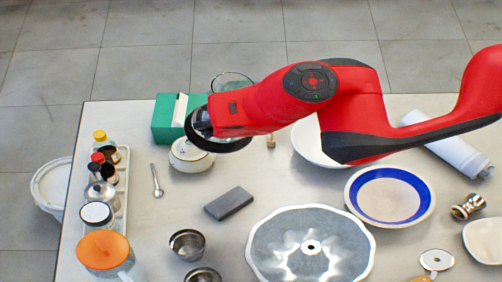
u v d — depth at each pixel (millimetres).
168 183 1529
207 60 2827
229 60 2823
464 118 895
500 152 1566
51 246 2237
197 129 1086
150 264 1389
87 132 1636
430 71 2759
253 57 2833
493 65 888
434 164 1547
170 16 3030
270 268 1359
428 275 1355
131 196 1506
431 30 2934
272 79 867
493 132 1608
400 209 1445
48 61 2853
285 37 2914
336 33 2926
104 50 2887
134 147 1601
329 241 1401
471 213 1426
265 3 3077
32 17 3063
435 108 1664
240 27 2965
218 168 1554
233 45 2886
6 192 2392
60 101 2690
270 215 1353
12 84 2765
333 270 1360
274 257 1377
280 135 1616
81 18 3043
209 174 1543
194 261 1385
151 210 1480
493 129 1614
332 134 901
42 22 3035
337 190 1506
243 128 981
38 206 2349
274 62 2810
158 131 1548
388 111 1660
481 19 2986
